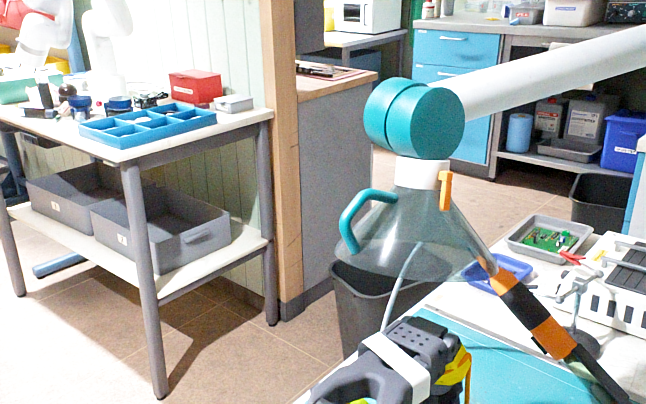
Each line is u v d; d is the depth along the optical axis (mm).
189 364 2104
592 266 983
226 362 2107
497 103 582
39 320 2382
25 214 2377
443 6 3717
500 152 3506
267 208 2089
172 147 1727
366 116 546
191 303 2451
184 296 2501
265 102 2001
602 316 934
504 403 784
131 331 2291
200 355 2146
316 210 2286
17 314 2426
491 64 3353
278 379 2021
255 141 2005
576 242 1181
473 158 3604
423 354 484
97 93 2092
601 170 3200
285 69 1961
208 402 1934
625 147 3121
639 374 845
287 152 2069
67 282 2633
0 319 2400
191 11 2110
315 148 2187
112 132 1674
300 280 2313
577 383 821
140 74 2447
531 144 3619
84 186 2558
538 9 3186
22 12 2402
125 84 2134
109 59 2079
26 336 2292
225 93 2129
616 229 2384
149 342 1866
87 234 2186
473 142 3571
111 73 2096
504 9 3516
